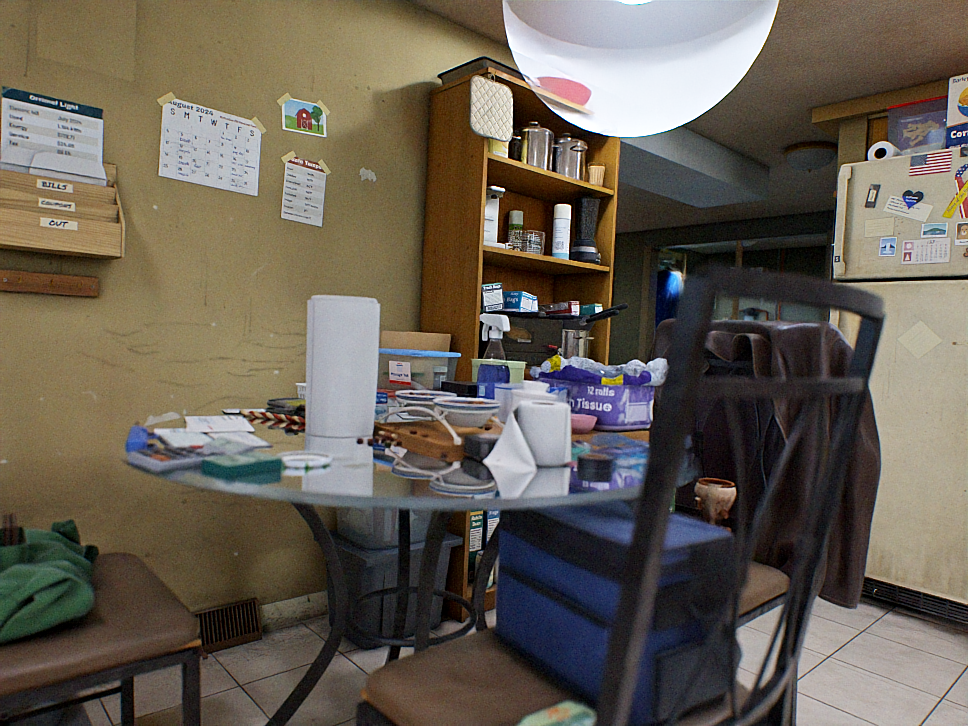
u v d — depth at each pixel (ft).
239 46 6.231
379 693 2.932
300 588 6.995
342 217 7.072
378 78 7.266
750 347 5.549
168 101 5.839
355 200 7.165
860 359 2.739
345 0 6.940
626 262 22.022
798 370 5.032
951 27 7.384
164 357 5.951
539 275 9.083
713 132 11.452
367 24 7.133
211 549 6.337
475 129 6.798
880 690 6.100
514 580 3.245
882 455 7.969
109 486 5.709
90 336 5.545
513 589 3.251
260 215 6.469
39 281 5.229
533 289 9.020
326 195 6.931
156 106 5.780
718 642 2.716
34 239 4.909
